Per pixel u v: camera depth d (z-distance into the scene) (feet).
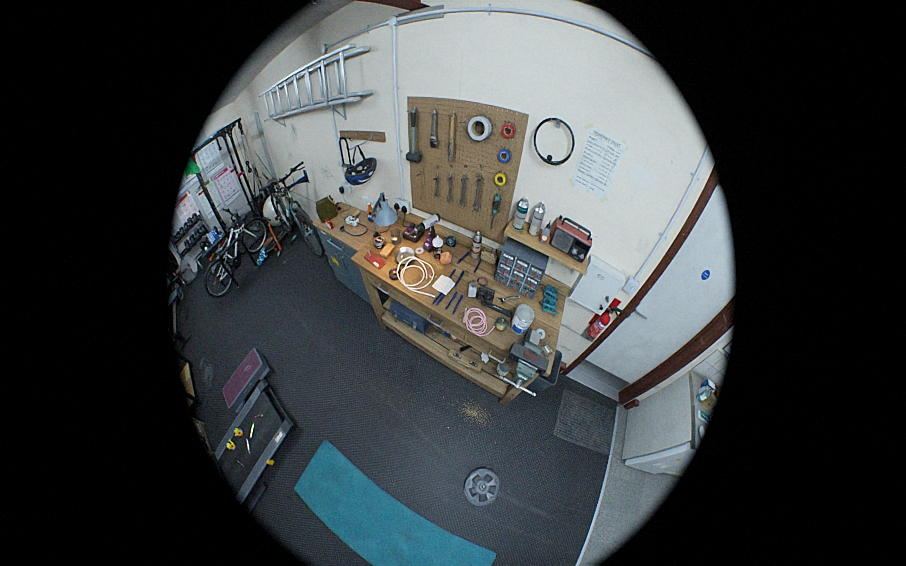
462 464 4.646
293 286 7.757
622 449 4.438
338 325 6.893
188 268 6.690
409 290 4.246
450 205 4.603
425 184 4.586
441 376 6.149
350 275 6.679
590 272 3.492
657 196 2.164
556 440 4.951
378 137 4.351
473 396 5.820
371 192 5.816
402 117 3.796
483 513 3.821
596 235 3.258
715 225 1.710
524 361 3.030
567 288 4.216
